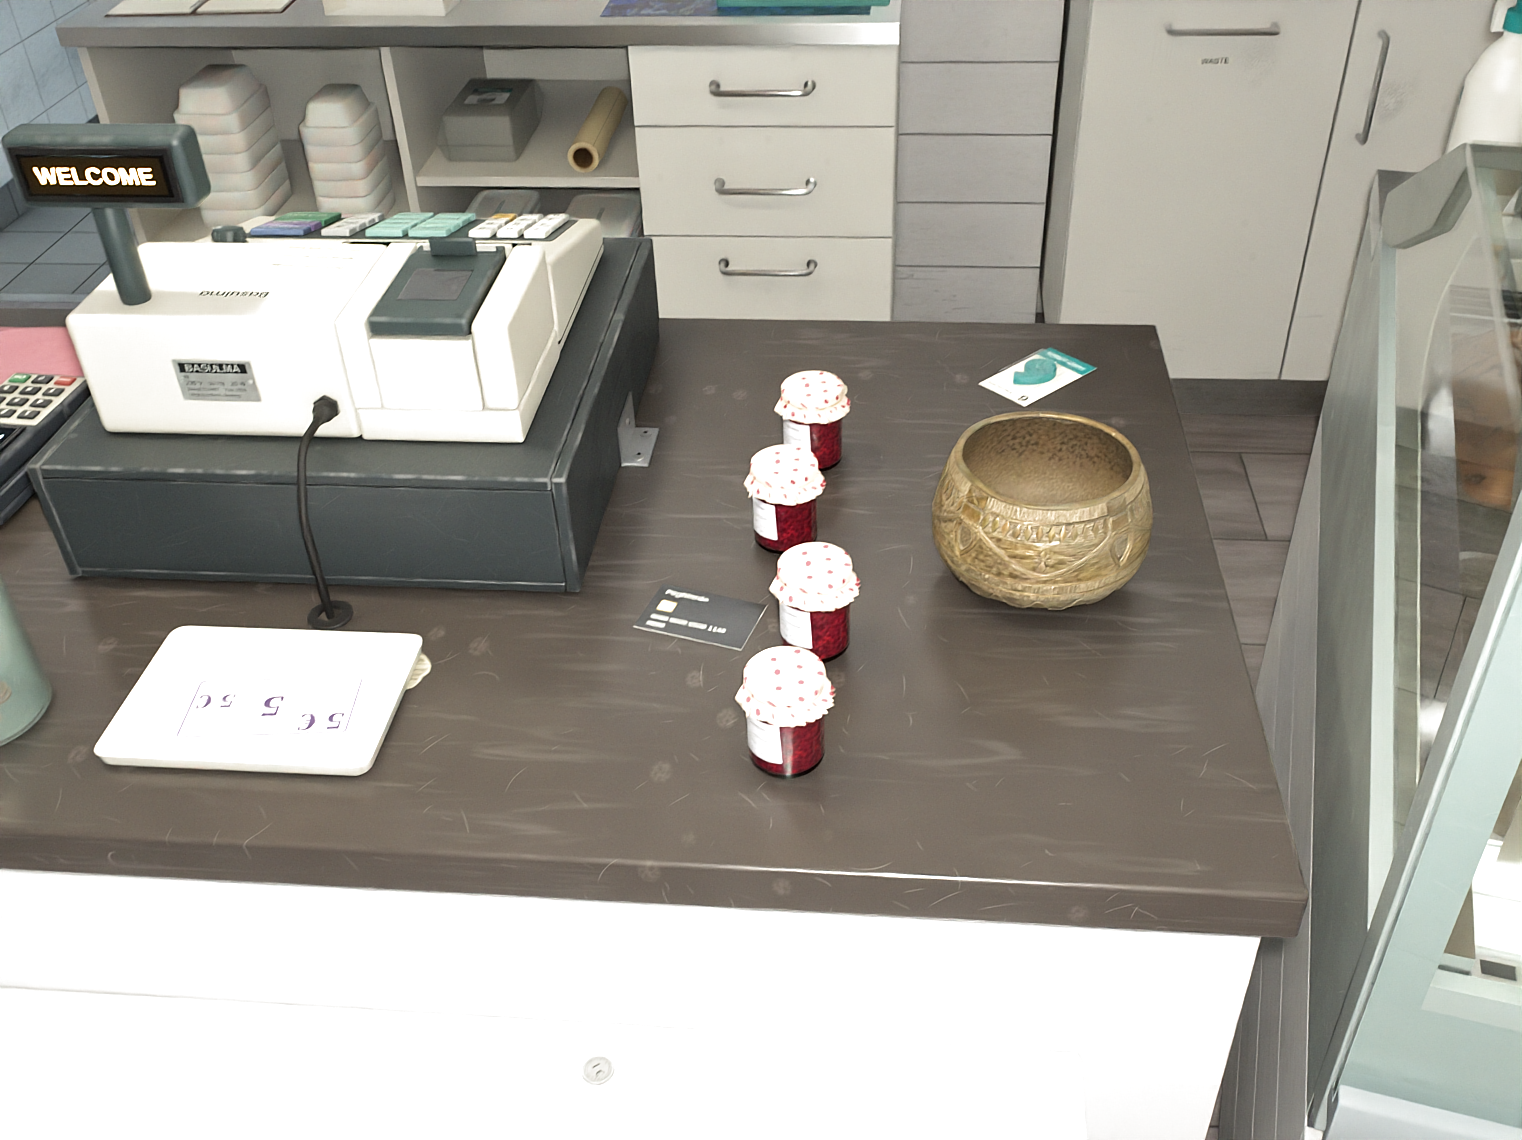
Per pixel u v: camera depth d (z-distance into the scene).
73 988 1.052
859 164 2.451
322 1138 0.949
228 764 0.939
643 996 0.993
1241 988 0.928
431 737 0.968
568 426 1.083
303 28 2.378
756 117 2.418
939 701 0.980
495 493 1.036
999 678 0.997
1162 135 2.600
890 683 0.997
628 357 1.247
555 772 0.937
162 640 1.060
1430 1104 0.959
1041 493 1.135
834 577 0.974
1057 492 1.131
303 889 0.957
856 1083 0.969
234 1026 1.022
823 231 2.531
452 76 2.761
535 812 0.909
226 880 0.921
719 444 1.254
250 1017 1.027
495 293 1.042
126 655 1.048
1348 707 1.187
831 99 2.388
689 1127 0.947
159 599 1.100
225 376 1.050
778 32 2.310
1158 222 2.699
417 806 0.917
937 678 0.999
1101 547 0.992
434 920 0.964
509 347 1.018
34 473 1.065
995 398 1.302
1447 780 0.799
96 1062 1.002
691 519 1.163
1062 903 0.859
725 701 0.987
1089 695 0.980
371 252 1.106
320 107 2.587
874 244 2.536
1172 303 2.796
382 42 2.380
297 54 2.996
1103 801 0.901
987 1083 0.966
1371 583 1.176
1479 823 0.810
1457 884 0.841
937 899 0.867
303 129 2.598
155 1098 0.977
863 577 1.094
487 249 1.101
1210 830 0.879
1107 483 1.103
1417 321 1.290
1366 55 2.483
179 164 0.970
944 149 3.015
